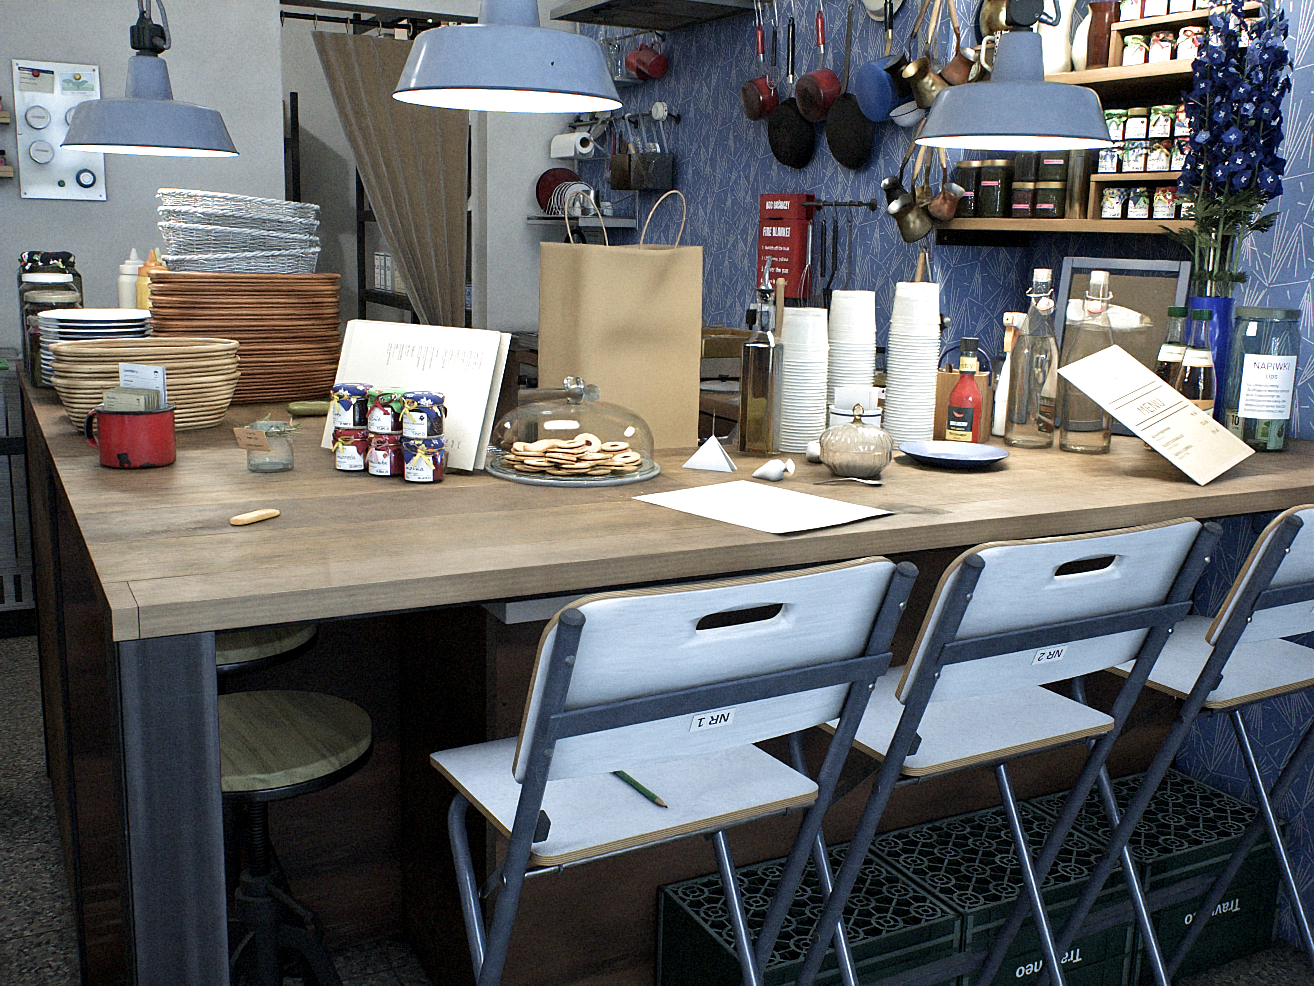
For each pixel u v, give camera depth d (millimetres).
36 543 2884
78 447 2002
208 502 1644
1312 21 2379
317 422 2314
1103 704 2634
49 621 2558
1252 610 1651
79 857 2179
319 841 2375
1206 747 2699
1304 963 2485
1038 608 1465
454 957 2210
